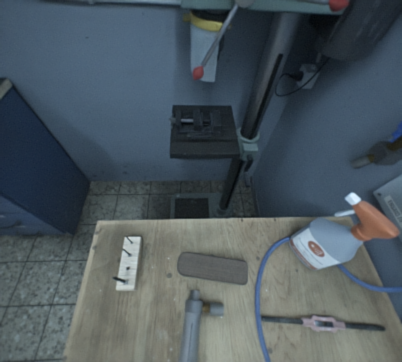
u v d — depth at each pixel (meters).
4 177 0.887
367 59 0.594
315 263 0.482
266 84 0.619
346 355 0.429
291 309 0.472
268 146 1.338
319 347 0.435
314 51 0.844
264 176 1.412
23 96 1.001
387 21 0.453
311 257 0.483
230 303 0.473
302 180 0.939
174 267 0.512
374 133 0.573
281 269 0.519
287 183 1.082
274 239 0.562
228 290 0.488
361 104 0.616
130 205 1.570
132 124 1.177
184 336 0.412
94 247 0.531
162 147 1.355
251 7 0.424
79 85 0.962
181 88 0.993
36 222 1.135
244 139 0.815
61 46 0.818
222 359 0.418
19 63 0.868
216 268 0.473
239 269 0.474
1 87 0.871
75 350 0.416
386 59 0.537
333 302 0.483
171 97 1.034
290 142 1.048
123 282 0.441
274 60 0.559
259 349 0.429
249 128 0.775
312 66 0.818
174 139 0.758
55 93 0.993
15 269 1.291
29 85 0.954
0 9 0.712
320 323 0.449
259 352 0.426
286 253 0.542
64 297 1.218
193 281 0.496
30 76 0.917
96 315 0.450
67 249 1.371
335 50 0.516
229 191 1.196
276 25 0.501
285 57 0.557
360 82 0.619
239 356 0.422
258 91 0.648
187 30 0.785
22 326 1.134
